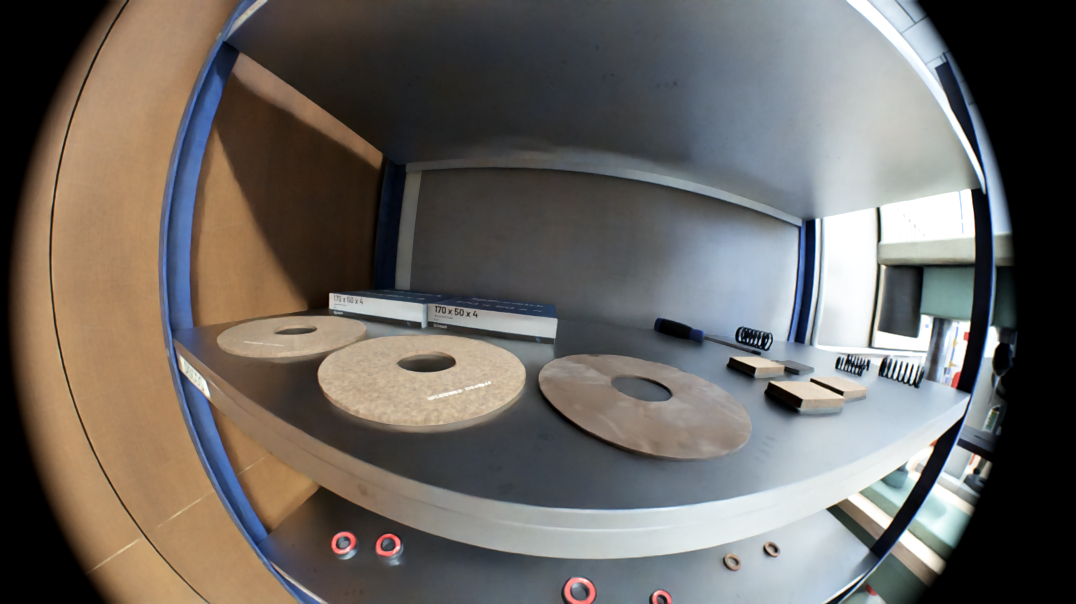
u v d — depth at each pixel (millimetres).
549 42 173
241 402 85
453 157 475
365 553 224
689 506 58
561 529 64
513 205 489
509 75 231
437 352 209
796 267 397
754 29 80
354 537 237
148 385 93
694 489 65
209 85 91
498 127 355
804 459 60
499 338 294
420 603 172
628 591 193
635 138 326
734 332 446
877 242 304
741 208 412
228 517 148
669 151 335
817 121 125
